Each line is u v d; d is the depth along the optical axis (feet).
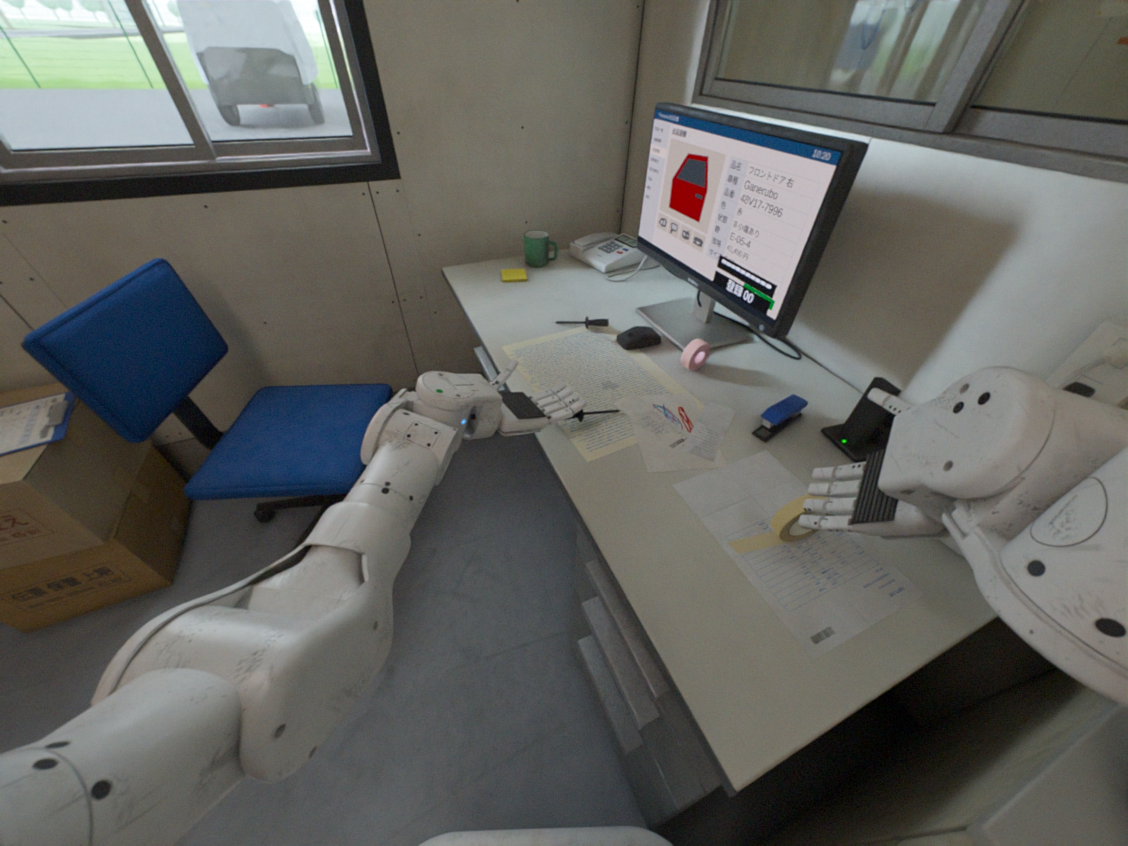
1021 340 2.261
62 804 0.599
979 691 2.923
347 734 3.435
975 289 2.377
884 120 2.596
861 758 3.392
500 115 4.173
